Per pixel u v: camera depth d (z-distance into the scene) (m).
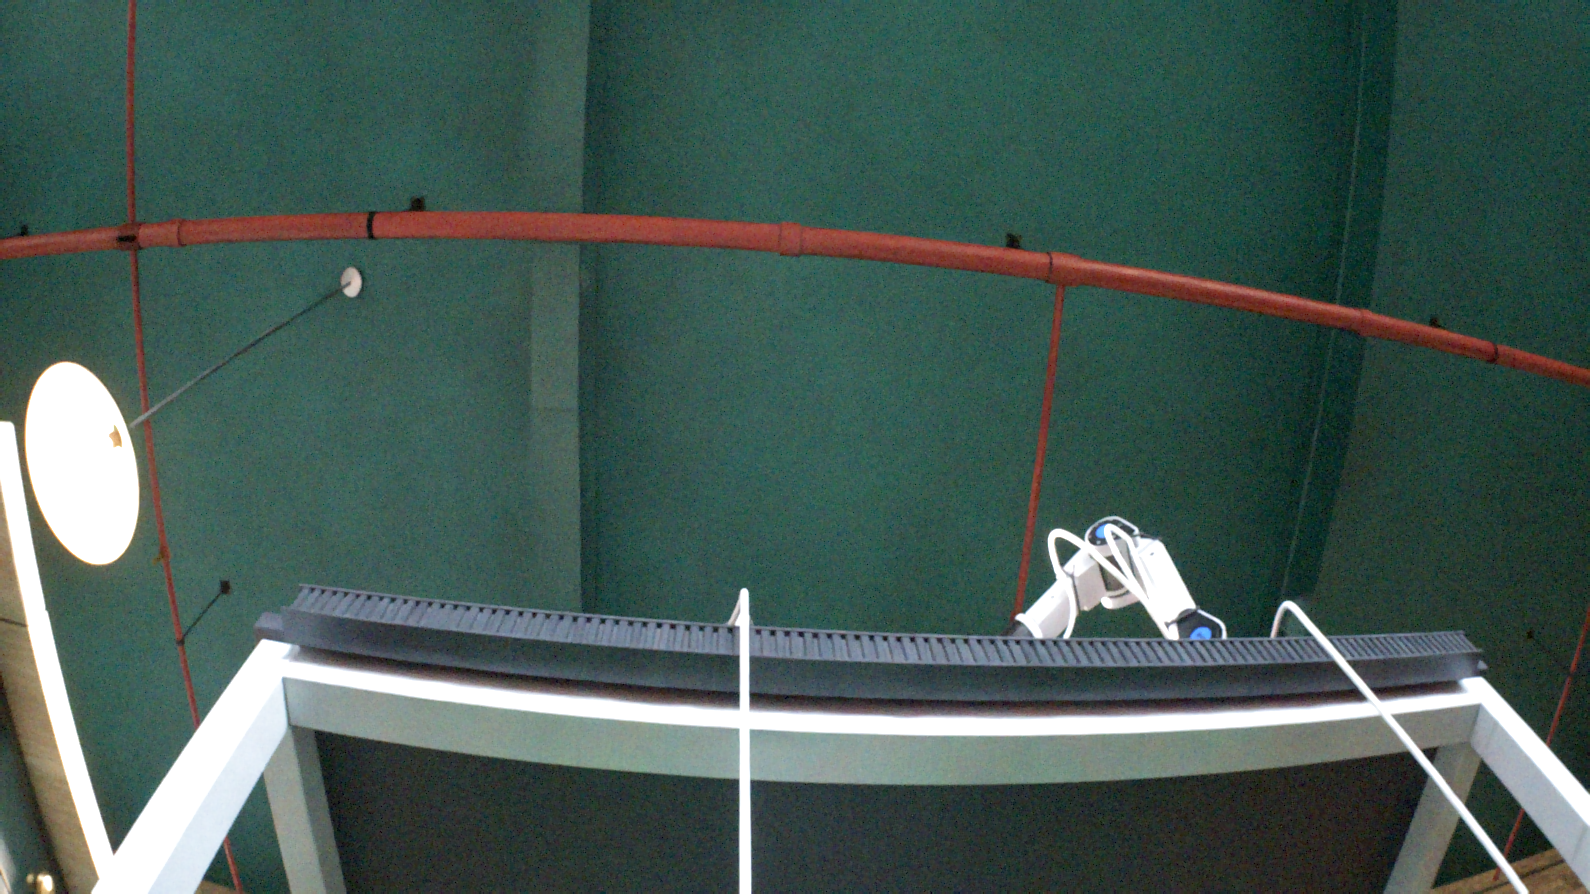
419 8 3.033
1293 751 0.784
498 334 3.419
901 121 3.256
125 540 1.714
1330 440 3.549
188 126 3.071
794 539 3.717
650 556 3.712
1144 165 3.325
